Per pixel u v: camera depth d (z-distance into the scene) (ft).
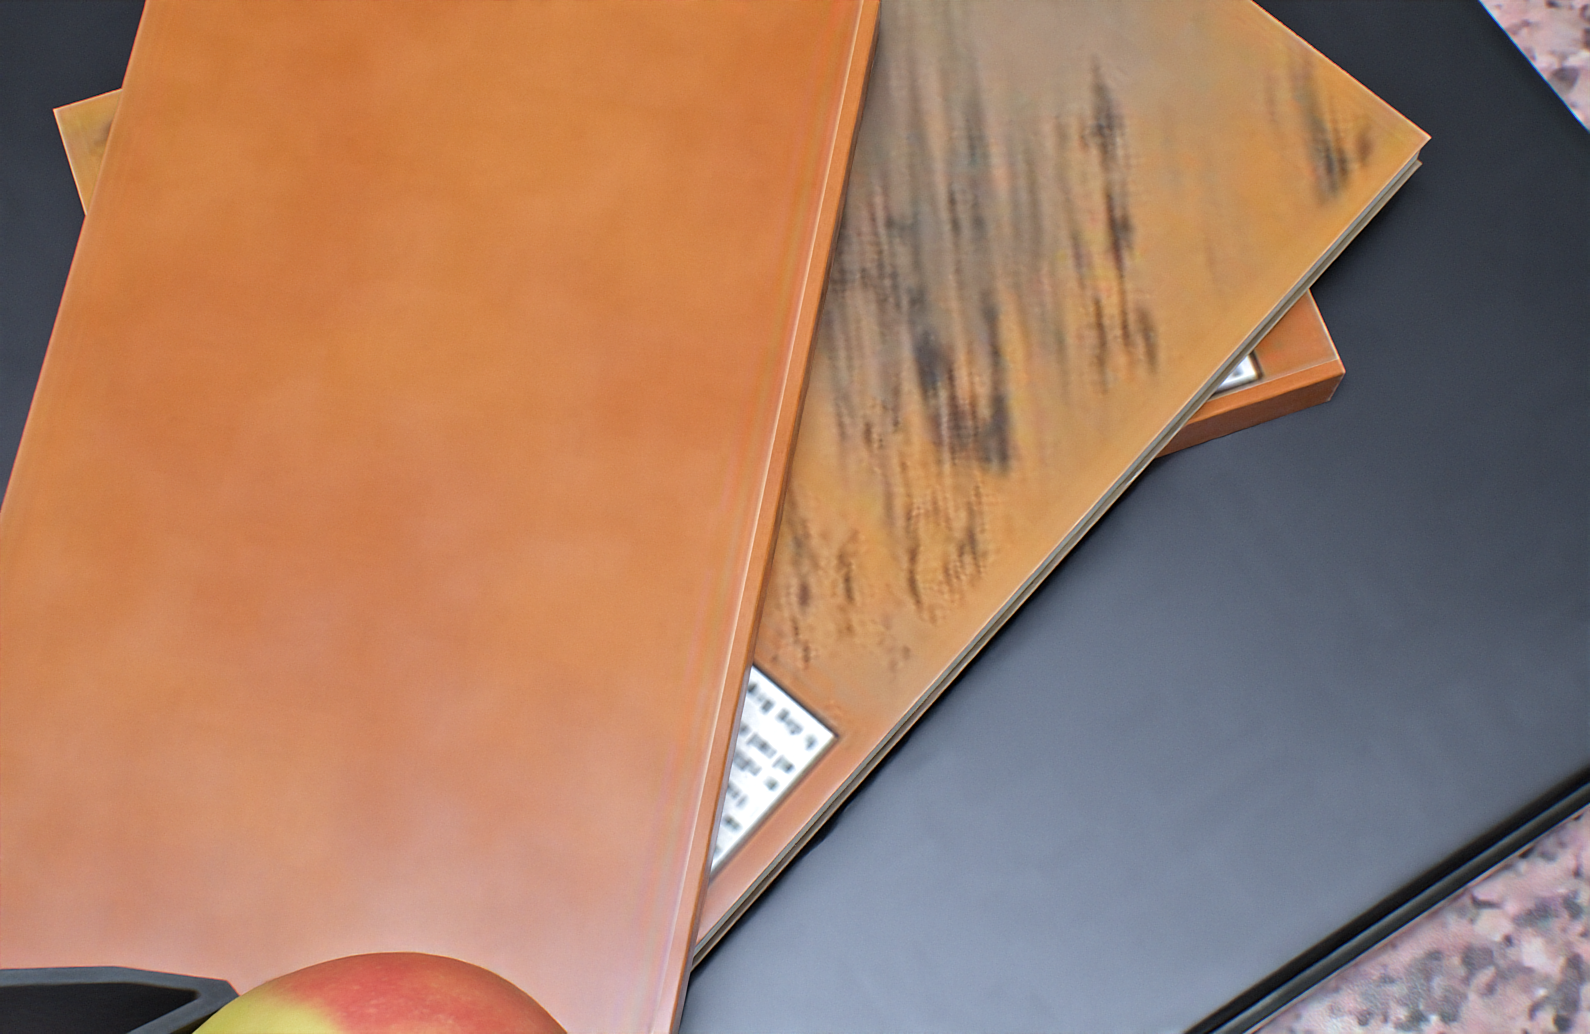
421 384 1.913
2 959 1.803
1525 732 1.978
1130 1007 1.926
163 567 1.878
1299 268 1.981
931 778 1.974
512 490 1.890
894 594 1.914
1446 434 2.043
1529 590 2.008
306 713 1.847
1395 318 2.070
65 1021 1.285
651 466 1.893
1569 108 2.128
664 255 1.938
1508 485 2.031
